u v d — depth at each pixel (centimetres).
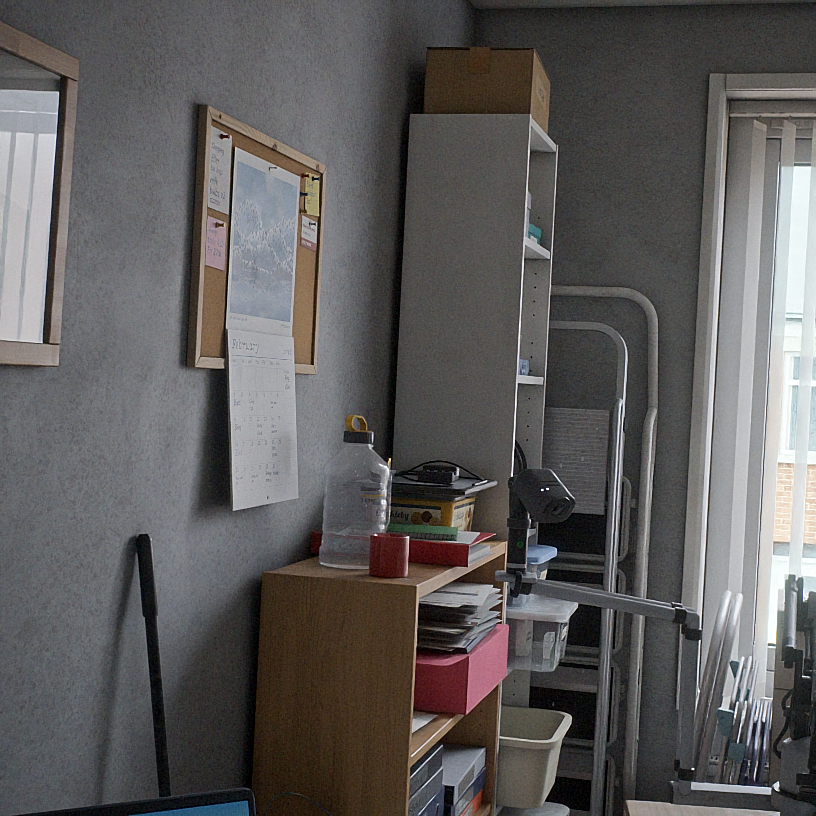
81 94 177.8
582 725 369.8
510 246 314.2
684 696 199.8
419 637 278.5
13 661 169.1
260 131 237.5
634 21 376.5
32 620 173.0
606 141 378.5
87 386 183.4
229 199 223.4
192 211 212.4
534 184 351.4
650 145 375.4
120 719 197.9
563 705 371.4
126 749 200.3
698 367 370.7
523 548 199.5
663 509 374.7
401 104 320.4
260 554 248.2
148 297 199.4
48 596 176.5
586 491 358.2
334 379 283.6
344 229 284.7
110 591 192.9
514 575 199.0
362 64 290.5
